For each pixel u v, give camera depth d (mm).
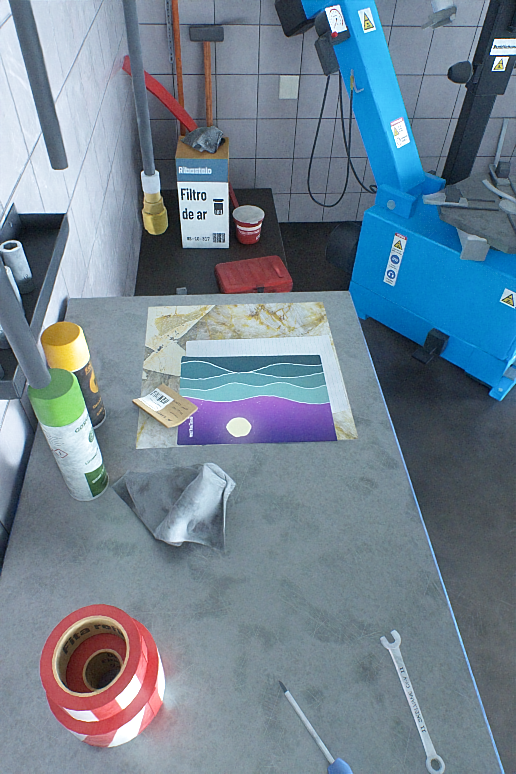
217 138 2237
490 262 1959
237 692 665
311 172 2890
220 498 792
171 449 913
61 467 782
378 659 695
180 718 645
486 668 1506
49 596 740
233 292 2203
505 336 2041
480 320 2081
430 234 2079
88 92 1526
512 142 2849
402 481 881
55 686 556
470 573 1693
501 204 1964
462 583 1670
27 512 826
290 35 2173
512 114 2740
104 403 979
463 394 2215
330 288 2683
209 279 2359
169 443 921
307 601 744
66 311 1158
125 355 1065
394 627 723
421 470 1954
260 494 858
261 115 2653
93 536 802
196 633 711
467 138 2199
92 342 1089
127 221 2160
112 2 1997
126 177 2178
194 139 2257
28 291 816
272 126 2696
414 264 2158
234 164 2826
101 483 837
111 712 573
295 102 2620
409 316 2318
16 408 886
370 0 1988
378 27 2020
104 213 1692
